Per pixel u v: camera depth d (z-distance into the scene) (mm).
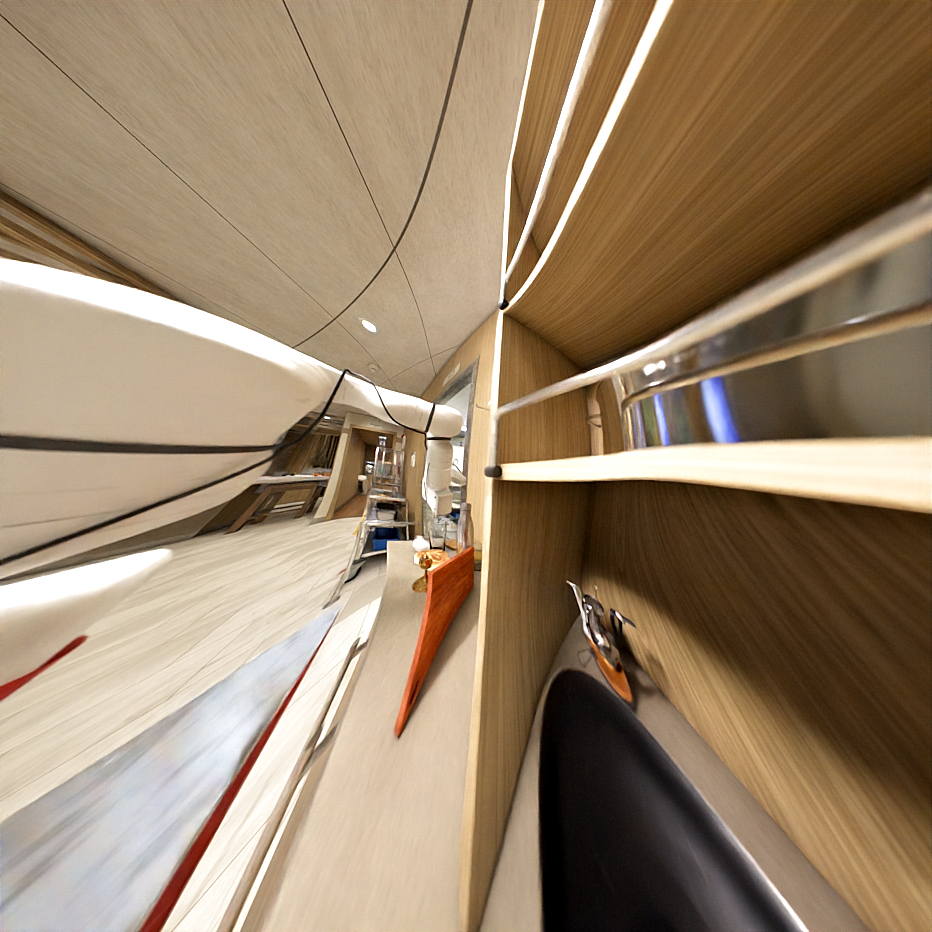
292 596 1630
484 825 217
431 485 457
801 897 266
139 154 1027
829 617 251
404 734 258
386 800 239
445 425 405
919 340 115
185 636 1605
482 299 1098
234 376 201
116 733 1259
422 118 724
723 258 283
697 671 299
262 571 2053
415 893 219
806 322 126
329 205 899
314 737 352
